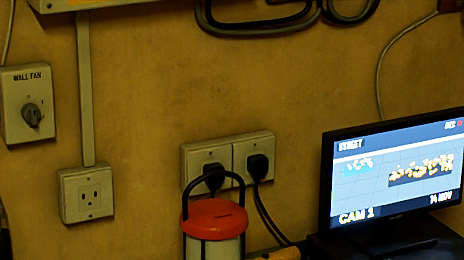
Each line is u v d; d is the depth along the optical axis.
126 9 1.694
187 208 1.672
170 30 1.743
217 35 1.786
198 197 1.886
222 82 1.823
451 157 1.912
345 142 1.790
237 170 1.860
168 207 1.865
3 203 1.718
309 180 1.985
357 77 1.950
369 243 1.899
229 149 1.837
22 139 1.656
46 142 1.714
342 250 1.895
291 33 1.851
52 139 1.717
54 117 1.705
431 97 2.048
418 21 1.968
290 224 2.002
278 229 1.927
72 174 1.727
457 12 2.002
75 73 1.694
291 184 1.969
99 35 1.689
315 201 2.010
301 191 1.986
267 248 1.998
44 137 1.672
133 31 1.714
